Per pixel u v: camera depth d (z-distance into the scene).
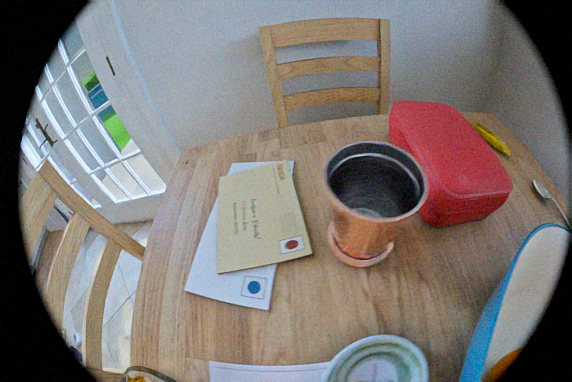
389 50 0.496
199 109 0.729
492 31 0.418
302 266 0.210
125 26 0.381
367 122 0.371
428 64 0.627
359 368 0.123
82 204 0.270
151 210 1.204
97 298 0.250
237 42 0.554
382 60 0.522
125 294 0.883
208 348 0.154
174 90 0.643
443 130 0.217
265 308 0.180
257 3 0.456
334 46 0.595
